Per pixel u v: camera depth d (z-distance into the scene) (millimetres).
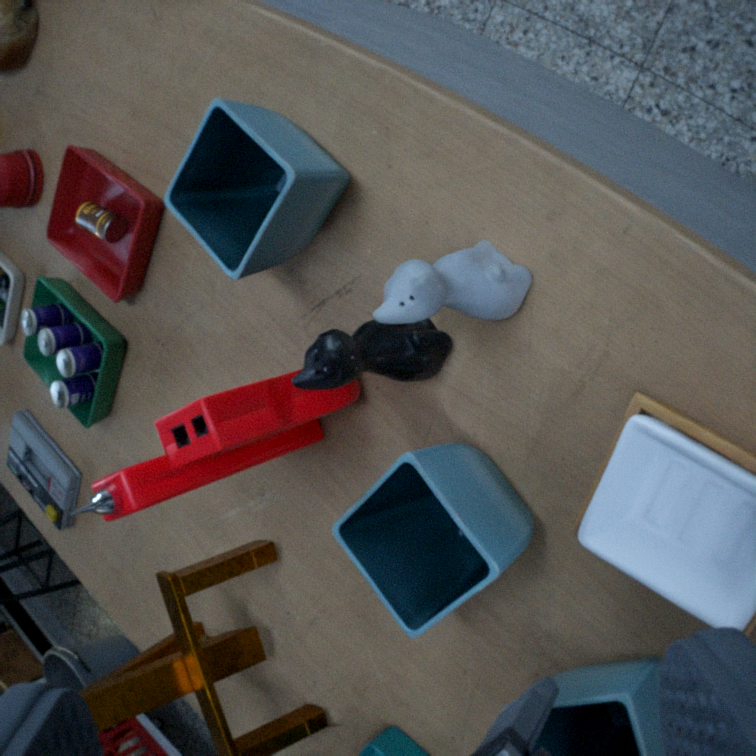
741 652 106
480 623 588
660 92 1235
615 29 1250
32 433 882
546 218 492
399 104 535
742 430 444
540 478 534
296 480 669
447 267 474
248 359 672
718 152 1202
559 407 515
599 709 529
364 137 558
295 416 533
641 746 424
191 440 494
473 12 1400
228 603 759
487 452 555
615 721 530
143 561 830
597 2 1255
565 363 506
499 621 578
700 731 103
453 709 622
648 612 504
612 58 1269
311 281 615
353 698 687
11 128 827
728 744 94
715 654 108
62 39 743
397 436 598
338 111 566
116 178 685
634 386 481
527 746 343
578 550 528
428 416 578
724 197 890
